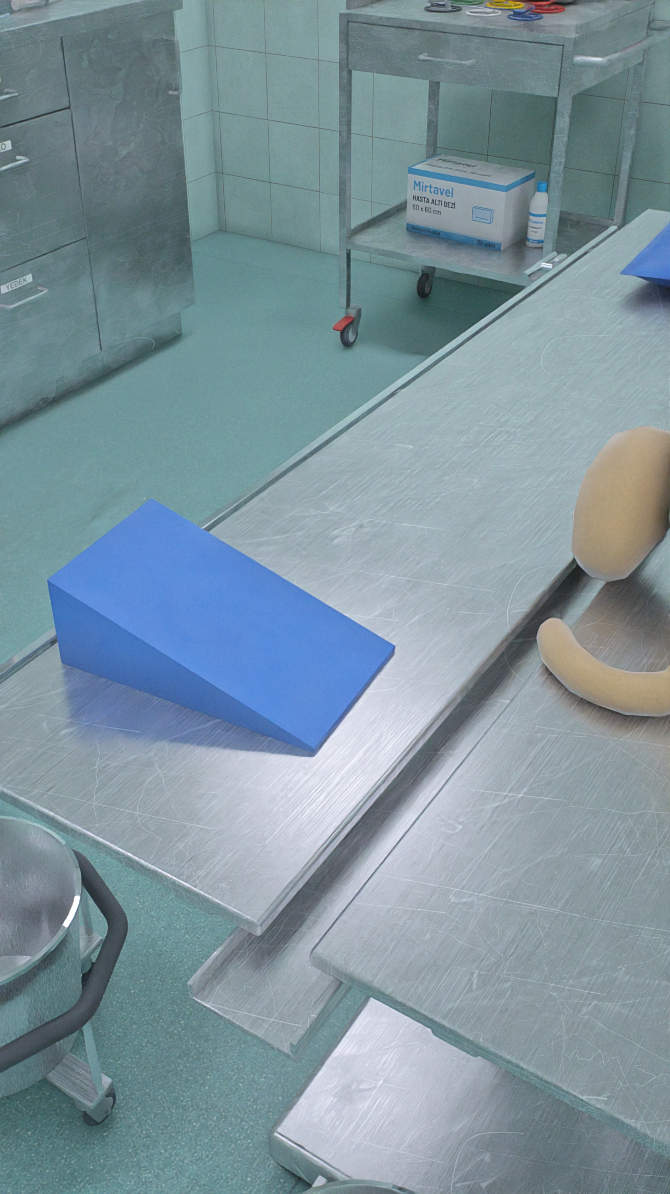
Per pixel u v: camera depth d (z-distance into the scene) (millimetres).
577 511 885
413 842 689
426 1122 1389
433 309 3630
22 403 3024
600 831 696
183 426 2999
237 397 3135
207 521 996
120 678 805
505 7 2939
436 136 3477
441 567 924
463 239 3218
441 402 1161
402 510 994
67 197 2855
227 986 643
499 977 613
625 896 657
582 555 878
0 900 1504
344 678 799
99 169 2916
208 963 642
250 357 3344
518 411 1144
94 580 799
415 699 794
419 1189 1325
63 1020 1298
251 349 3389
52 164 2784
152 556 831
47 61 2679
